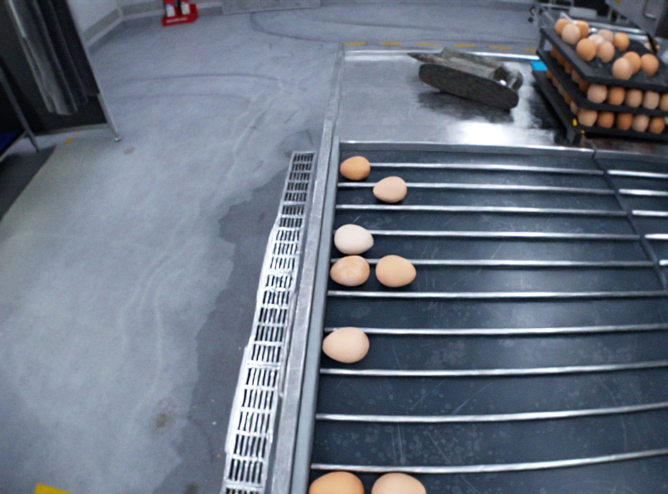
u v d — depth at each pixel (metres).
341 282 0.601
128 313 1.935
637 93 0.768
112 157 2.907
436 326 0.560
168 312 1.929
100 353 1.784
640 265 0.592
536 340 0.531
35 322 1.915
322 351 0.547
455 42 4.002
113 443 1.492
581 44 0.809
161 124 3.170
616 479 0.393
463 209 0.700
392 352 0.539
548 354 0.515
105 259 2.193
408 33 4.209
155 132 3.091
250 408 1.593
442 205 0.722
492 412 0.471
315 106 3.158
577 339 0.525
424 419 0.464
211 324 1.873
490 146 0.812
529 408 0.468
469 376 0.506
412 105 0.966
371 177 0.785
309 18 4.736
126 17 5.227
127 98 3.598
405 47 3.924
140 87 3.738
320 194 0.698
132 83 3.835
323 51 3.939
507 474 0.418
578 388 0.477
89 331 1.869
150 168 2.756
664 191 0.717
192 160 2.775
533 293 0.571
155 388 1.661
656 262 0.599
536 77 1.018
